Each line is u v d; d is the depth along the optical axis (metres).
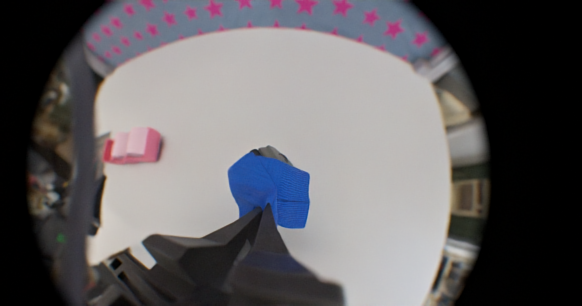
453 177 0.691
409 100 0.170
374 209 0.165
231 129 0.203
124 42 0.210
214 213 0.192
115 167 0.232
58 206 0.072
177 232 0.196
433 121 0.157
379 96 0.179
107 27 0.136
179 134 0.214
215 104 0.212
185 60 0.239
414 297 0.125
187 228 0.195
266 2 0.159
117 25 0.146
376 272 0.151
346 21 0.158
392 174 0.165
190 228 0.194
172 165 0.209
